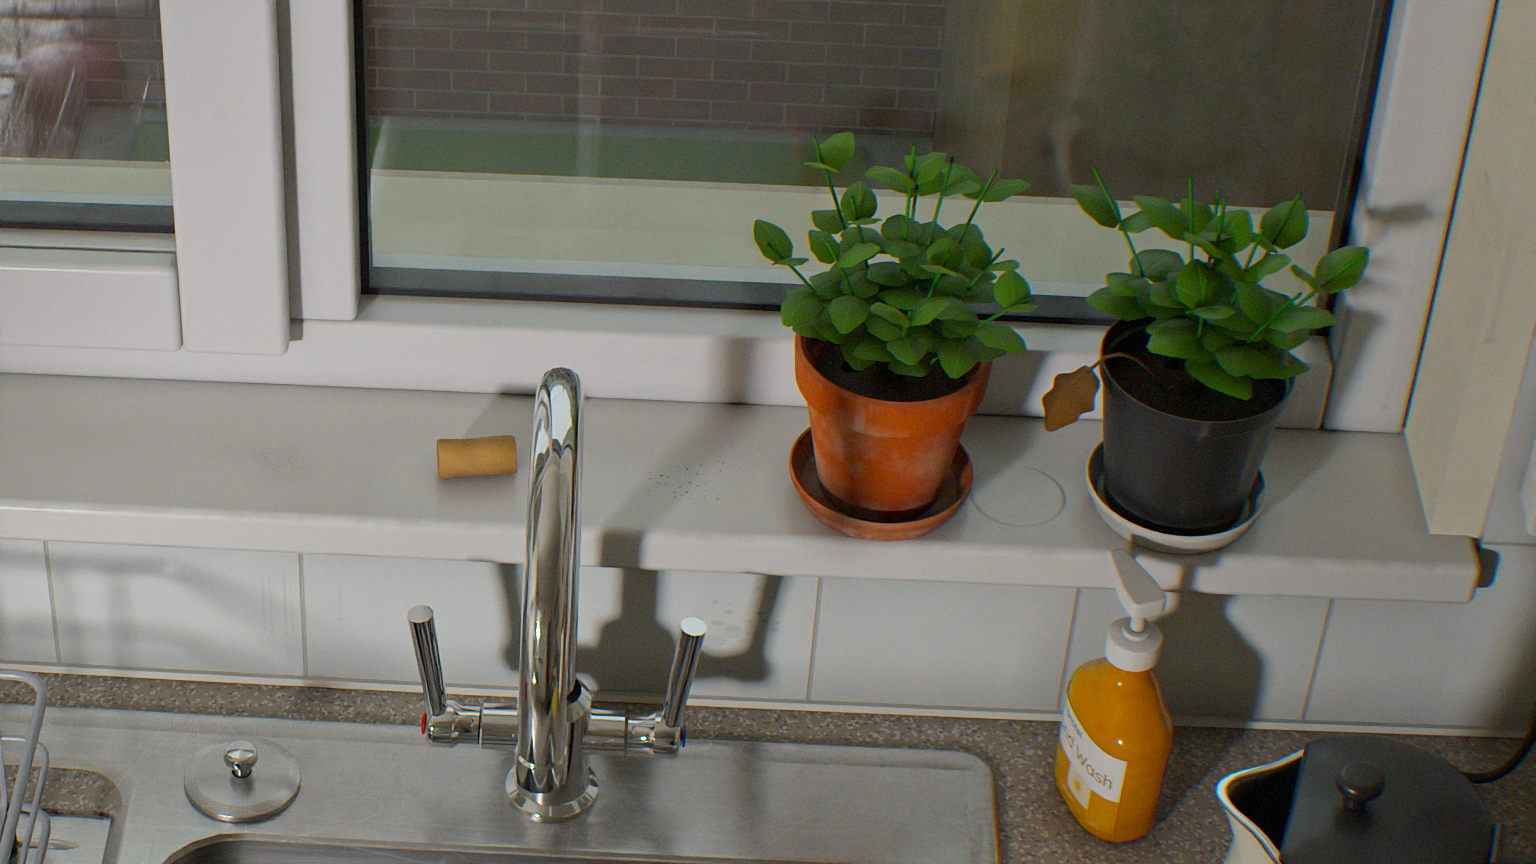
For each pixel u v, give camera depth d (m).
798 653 1.849
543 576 1.487
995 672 1.842
